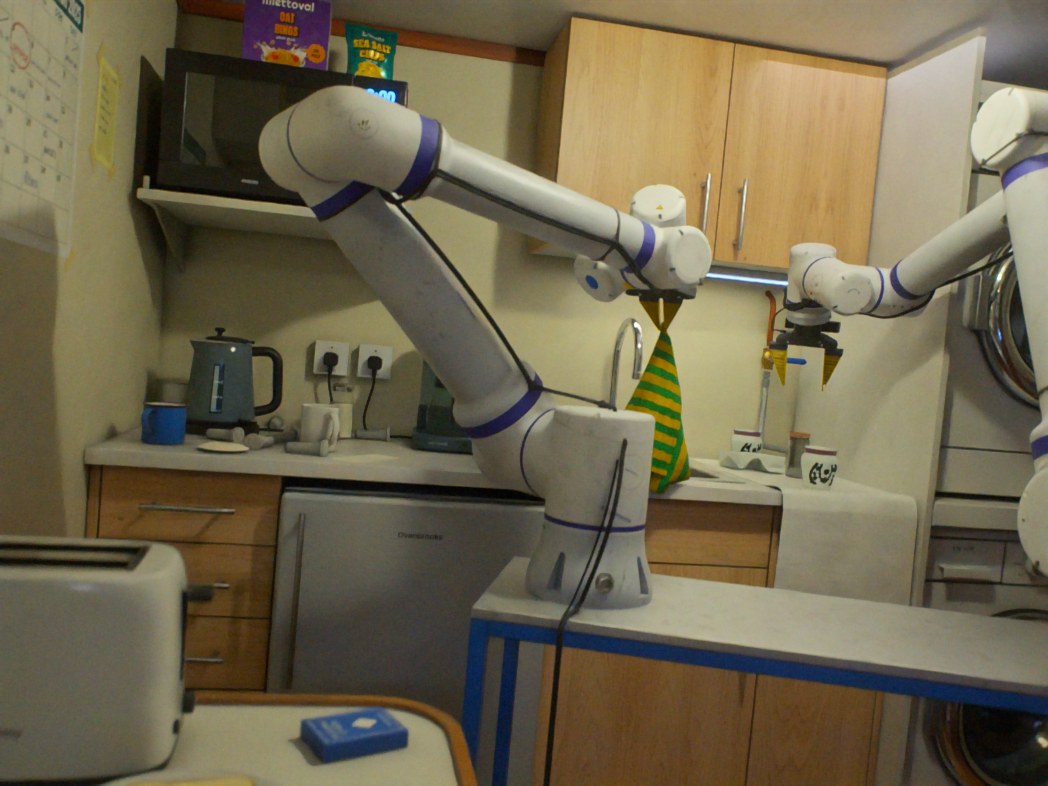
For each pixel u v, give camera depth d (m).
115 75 1.685
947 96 2.006
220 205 1.863
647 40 2.125
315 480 1.909
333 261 2.321
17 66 1.222
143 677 0.801
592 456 1.333
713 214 2.182
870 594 1.970
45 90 1.333
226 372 2.034
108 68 1.638
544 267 2.422
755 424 2.561
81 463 1.669
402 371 2.372
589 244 1.390
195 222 2.191
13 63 1.208
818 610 1.424
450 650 1.828
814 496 1.944
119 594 0.789
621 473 1.305
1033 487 1.255
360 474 1.772
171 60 1.834
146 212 2.011
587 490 1.336
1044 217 1.319
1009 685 1.161
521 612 1.268
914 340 2.055
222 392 2.028
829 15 1.979
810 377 2.508
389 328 2.358
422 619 1.813
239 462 1.729
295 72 1.878
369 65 2.065
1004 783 2.063
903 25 1.997
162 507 1.706
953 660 1.224
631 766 1.958
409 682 1.817
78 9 1.450
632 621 1.272
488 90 2.364
